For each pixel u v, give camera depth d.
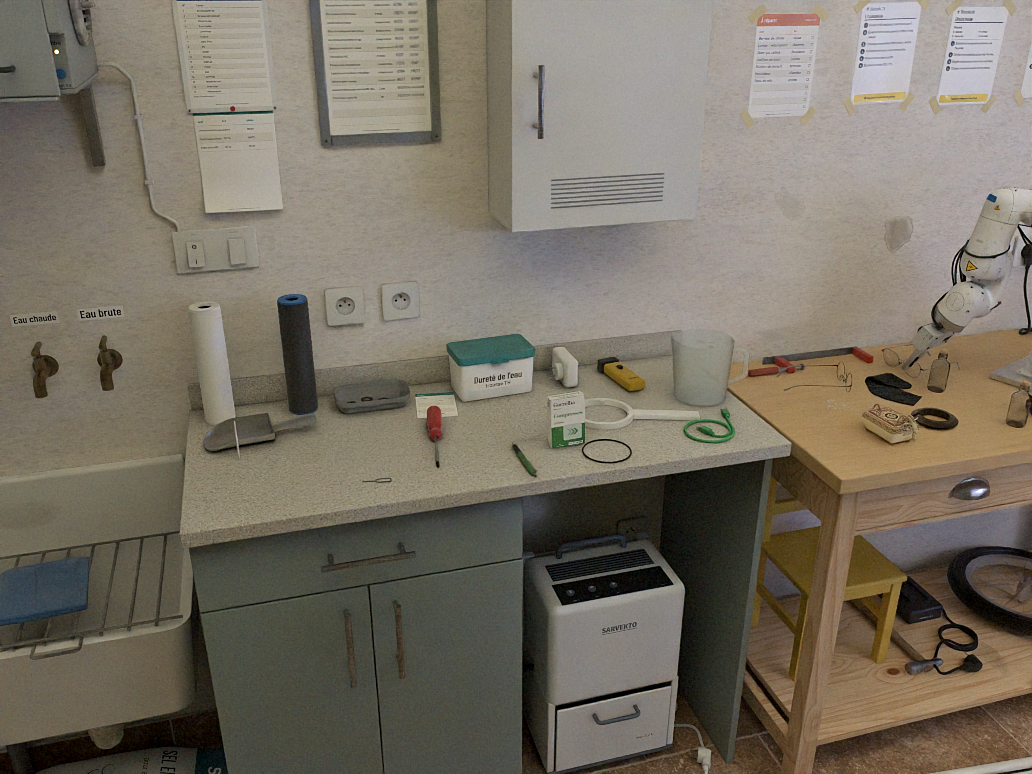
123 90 1.666
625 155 1.794
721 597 2.122
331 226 1.871
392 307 1.966
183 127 1.719
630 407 1.916
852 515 1.831
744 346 2.280
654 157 1.813
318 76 1.740
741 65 1.983
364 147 1.827
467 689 1.850
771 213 2.150
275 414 1.913
